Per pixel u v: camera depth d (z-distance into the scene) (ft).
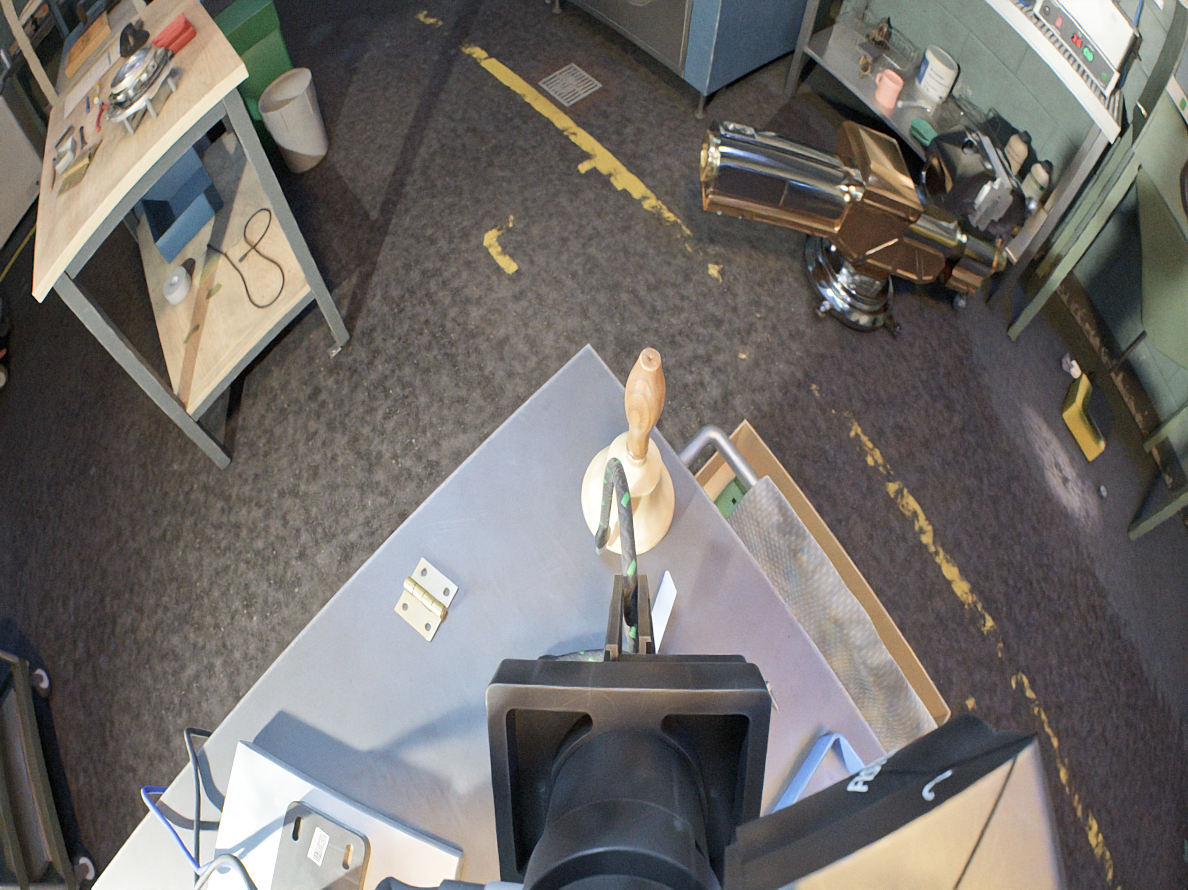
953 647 4.069
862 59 4.894
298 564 4.361
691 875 0.383
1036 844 0.188
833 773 1.229
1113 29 1.972
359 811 1.180
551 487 1.451
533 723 0.614
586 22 6.487
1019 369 4.882
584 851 0.392
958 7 4.375
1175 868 3.151
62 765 3.825
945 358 4.879
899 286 5.128
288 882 1.100
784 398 4.716
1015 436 4.638
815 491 4.468
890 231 4.112
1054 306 5.208
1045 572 4.225
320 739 1.280
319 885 1.101
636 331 4.913
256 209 4.502
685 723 0.589
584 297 5.028
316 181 5.677
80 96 2.832
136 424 4.839
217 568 4.364
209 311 4.165
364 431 4.686
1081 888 3.353
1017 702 3.904
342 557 4.371
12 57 4.542
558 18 6.532
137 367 3.221
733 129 3.854
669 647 1.333
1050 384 4.846
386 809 1.236
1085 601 4.126
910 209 3.771
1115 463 4.576
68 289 2.383
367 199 5.520
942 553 4.300
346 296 5.126
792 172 3.914
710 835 0.614
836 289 4.791
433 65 6.260
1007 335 5.011
